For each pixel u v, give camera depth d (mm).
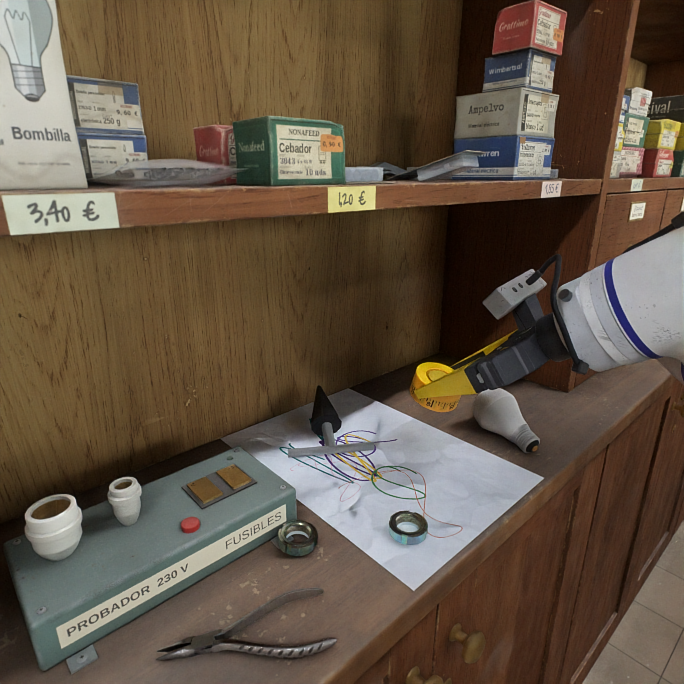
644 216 818
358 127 680
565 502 710
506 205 781
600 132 657
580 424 677
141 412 563
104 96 381
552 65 565
